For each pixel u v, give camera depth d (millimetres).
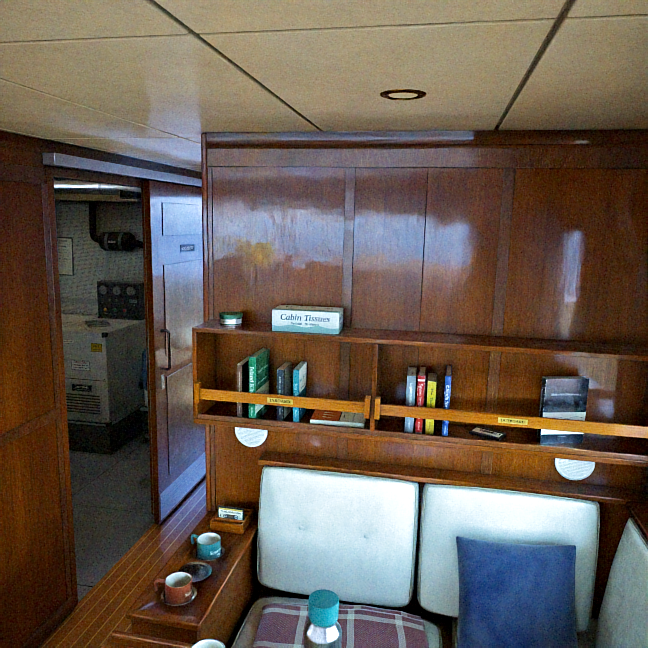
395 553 1941
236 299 2056
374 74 1138
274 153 1935
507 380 1912
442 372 1951
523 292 1854
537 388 1897
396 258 1918
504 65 1052
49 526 2433
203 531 2068
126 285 4599
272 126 1808
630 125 1644
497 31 867
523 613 1715
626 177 1738
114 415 4284
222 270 2048
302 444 2100
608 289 1802
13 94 1410
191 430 3701
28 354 2246
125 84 1274
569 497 1849
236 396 1911
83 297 4843
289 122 1726
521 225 1821
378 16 815
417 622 1902
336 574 1970
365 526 1952
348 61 1049
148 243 3058
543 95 1288
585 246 1794
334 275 1970
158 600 1691
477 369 1926
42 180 2259
